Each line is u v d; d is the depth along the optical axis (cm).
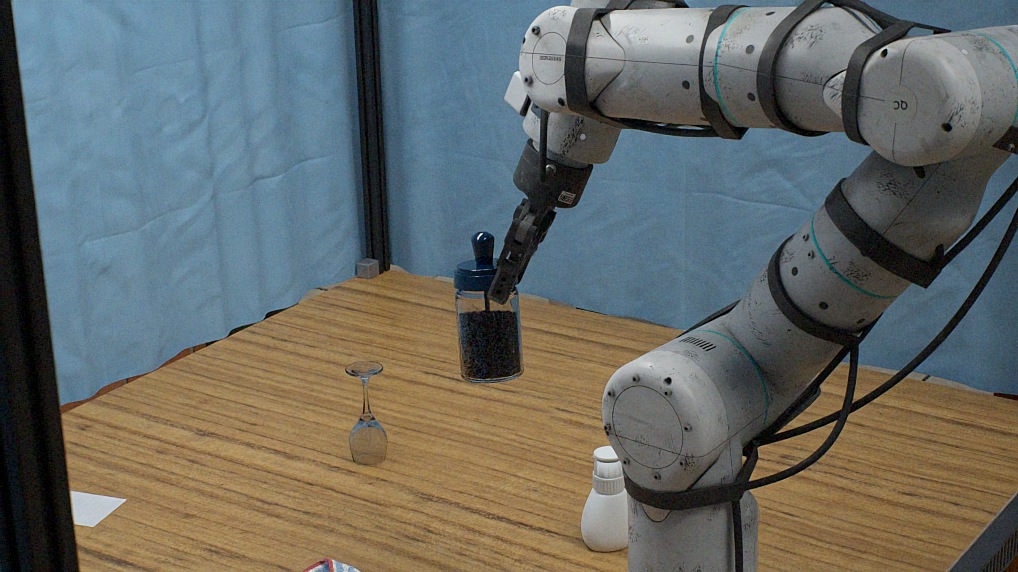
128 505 231.8
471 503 230.1
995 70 139.8
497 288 190.3
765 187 270.5
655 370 160.9
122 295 267.6
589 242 290.6
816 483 233.2
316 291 516.5
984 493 229.4
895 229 150.4
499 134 295.1
